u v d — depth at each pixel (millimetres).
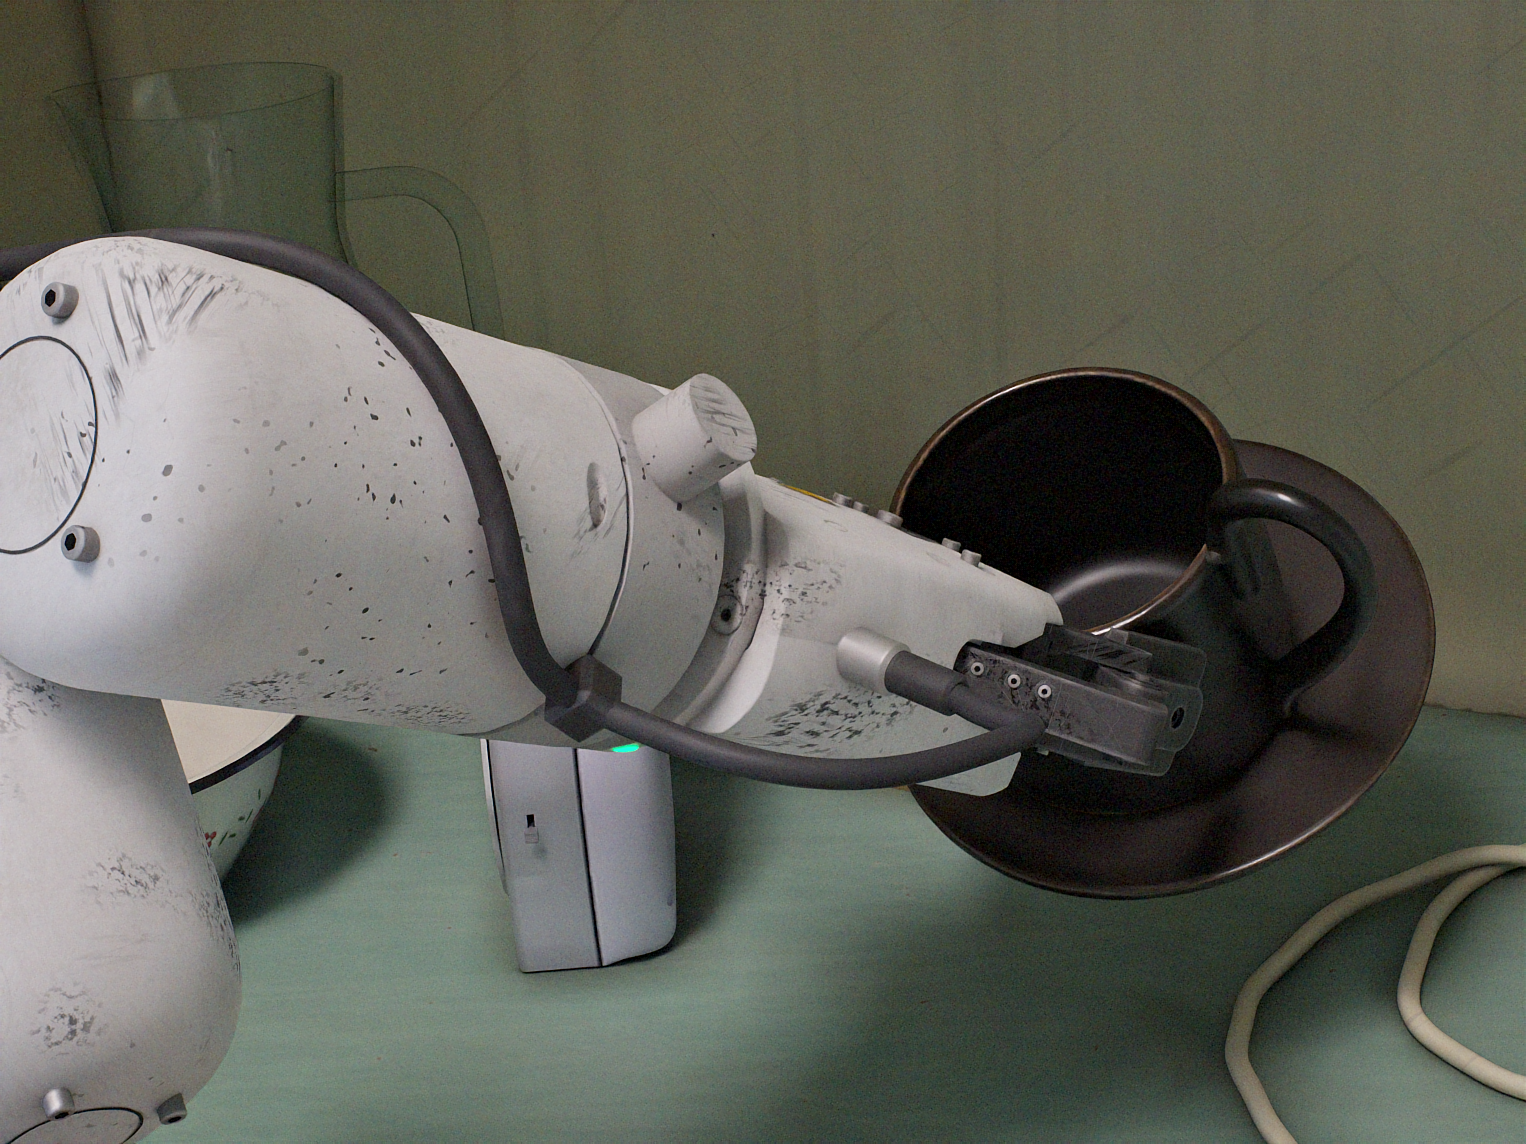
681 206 951
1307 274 856
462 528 434
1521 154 810
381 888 826
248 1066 734
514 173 977
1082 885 660
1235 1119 677
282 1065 734
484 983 767
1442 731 876
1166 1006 730
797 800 862
